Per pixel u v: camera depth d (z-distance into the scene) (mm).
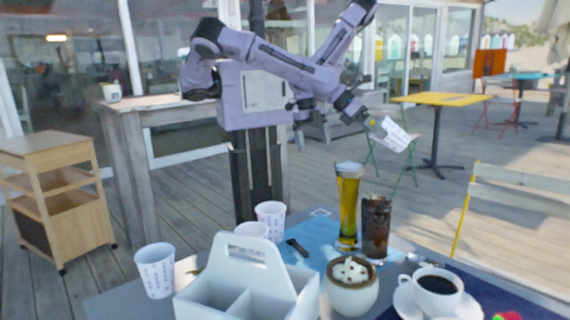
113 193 3258
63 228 2002
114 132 2083
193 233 2438
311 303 585
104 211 2196
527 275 1827
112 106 1703
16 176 2238
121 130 1721
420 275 628
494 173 1207
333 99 918
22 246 2326
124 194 2200
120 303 689
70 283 1950
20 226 2245
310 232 923
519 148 4019
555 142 4157
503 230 2278
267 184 1520
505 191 1166
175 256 2165
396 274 735
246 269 568
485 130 4937
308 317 577
